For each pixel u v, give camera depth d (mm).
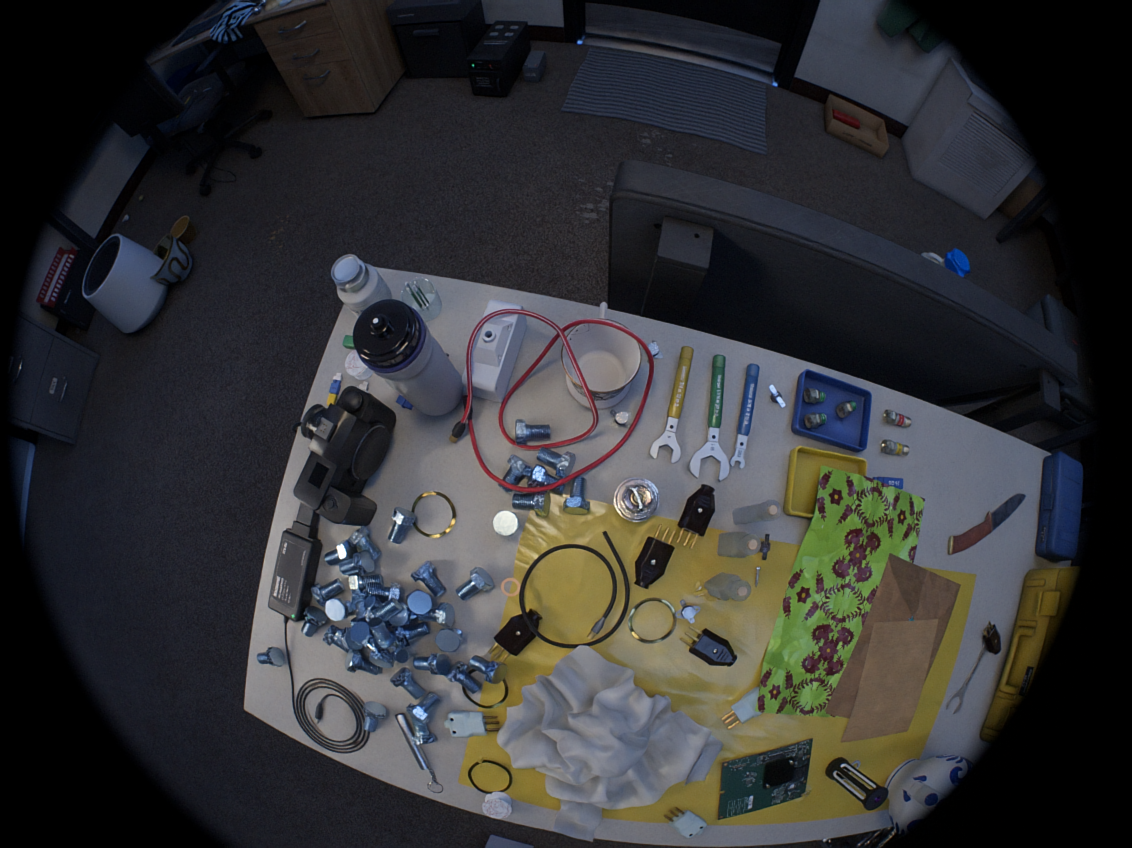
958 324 603
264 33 1235
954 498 586
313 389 677
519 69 1784
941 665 519
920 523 582
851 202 1588
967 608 538
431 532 621
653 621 580
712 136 1666
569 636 580
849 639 550
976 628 526
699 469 624
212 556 1372
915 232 1551
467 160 1689
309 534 600
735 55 1746
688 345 665
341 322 701
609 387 645
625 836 498
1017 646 475
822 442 623
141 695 1225
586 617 586
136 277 1404
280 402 1490
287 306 1579
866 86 1512
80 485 1464
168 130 1373
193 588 1345
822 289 711
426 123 1762
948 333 653
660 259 634
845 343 921
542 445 636
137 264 1397
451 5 1396
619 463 632
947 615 538
